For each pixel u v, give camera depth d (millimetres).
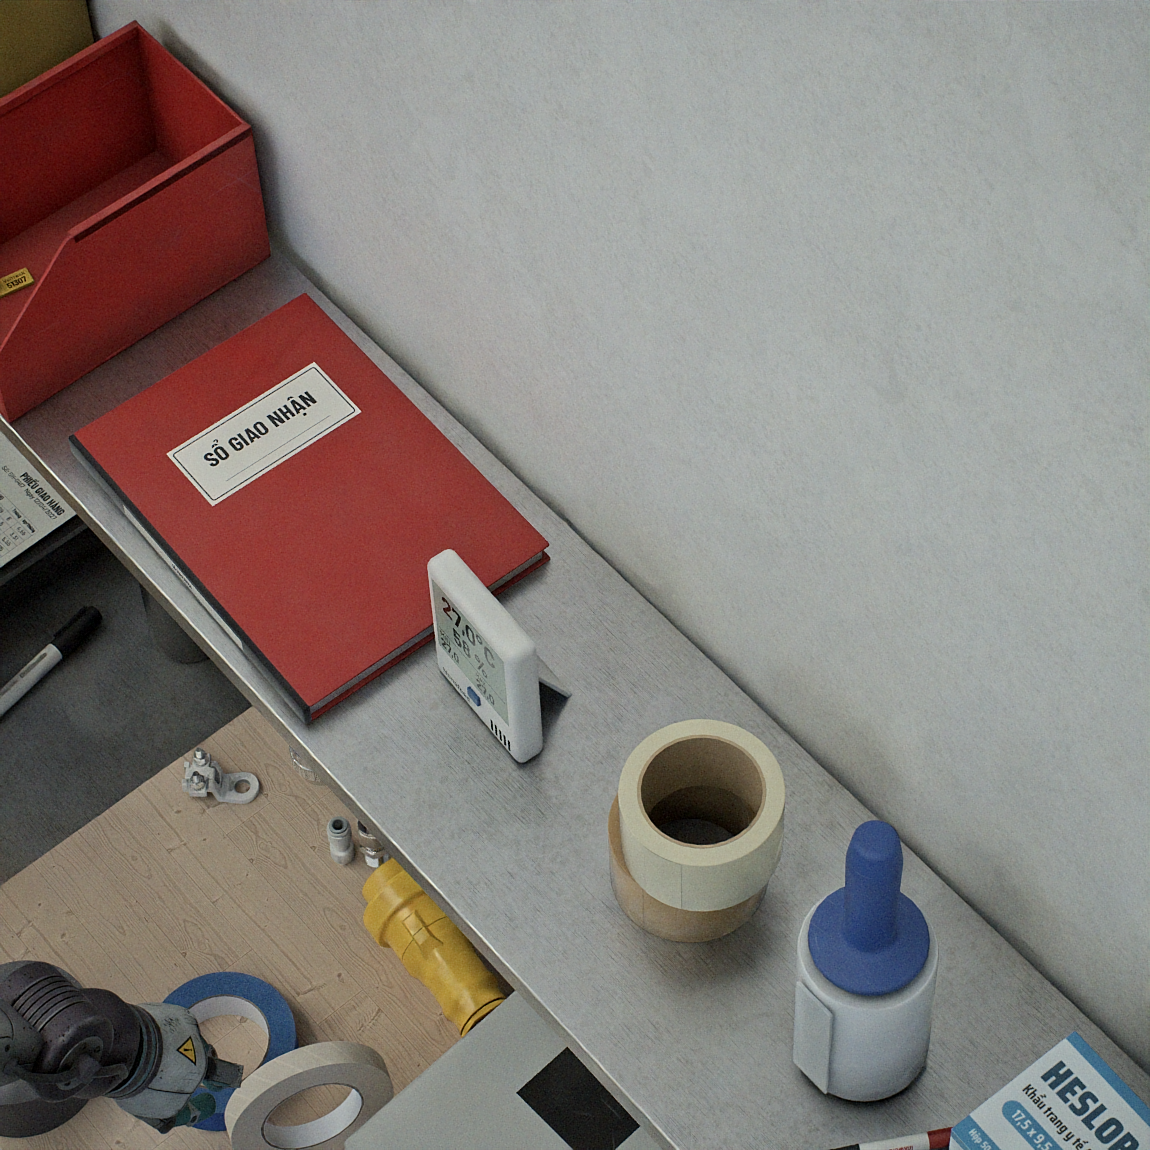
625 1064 1788
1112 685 1602
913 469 1655
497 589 2010
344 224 2123
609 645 1981
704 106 1635
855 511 1733
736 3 1555
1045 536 1579
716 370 1782
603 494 2004
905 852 1873
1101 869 1716
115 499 2064
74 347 2120
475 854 1883
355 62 1969
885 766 1872
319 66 2018
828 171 1567
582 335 1905
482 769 1923
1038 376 1507
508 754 1930
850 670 1843
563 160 1802
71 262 2067
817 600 1830
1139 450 1468
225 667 1990
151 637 2535
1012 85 1398
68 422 2119
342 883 2374
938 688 1763
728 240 1690
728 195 1664
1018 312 1491
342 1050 2145
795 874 1866
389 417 2090
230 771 2444
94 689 2503
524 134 1826
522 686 1862
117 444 2083
